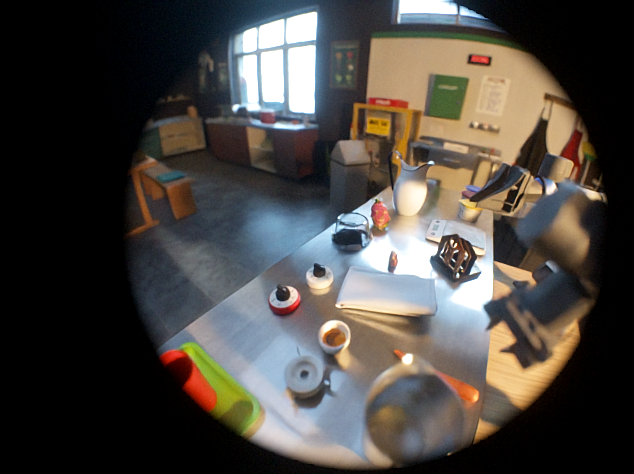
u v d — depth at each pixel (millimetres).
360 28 2416
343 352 415
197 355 355
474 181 2605
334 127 3231
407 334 462
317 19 2572
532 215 189
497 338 566
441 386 248
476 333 472
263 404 315
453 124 2444
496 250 2048
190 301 1336
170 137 4344
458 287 601
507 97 2052
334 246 722
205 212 2399
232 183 3251
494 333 580
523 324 193
